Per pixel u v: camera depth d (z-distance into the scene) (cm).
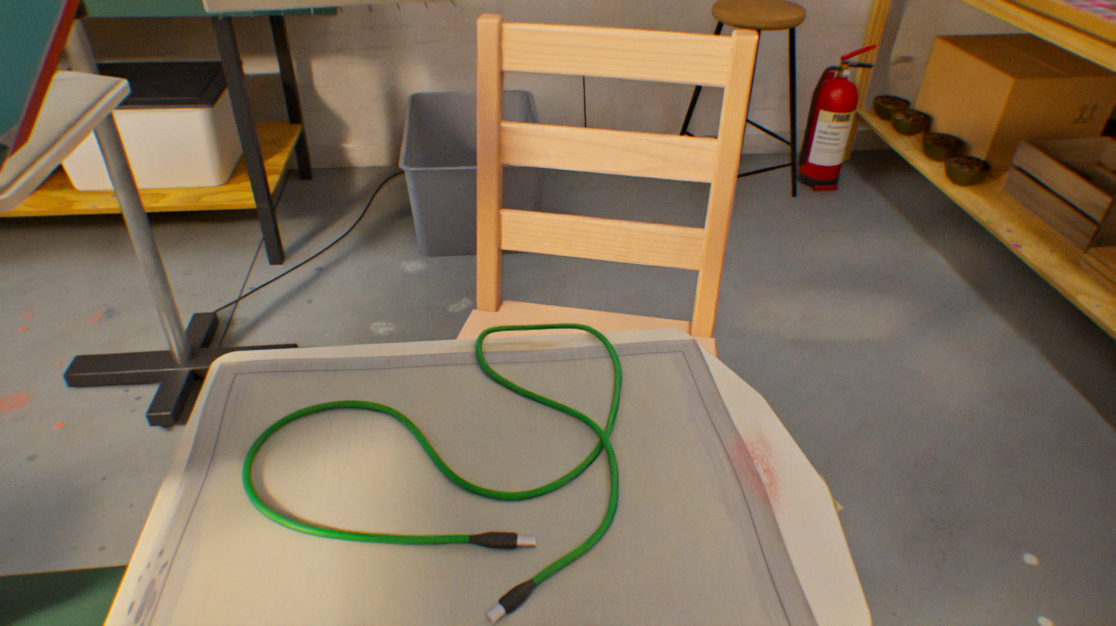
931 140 253.7
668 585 48.6
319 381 64.2
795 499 54.6
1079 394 193.4
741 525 52.6
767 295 227.8
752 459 57.6
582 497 54.4
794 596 48.1
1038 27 197.6
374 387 63.7
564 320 139.8
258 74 274.5
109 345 204.4
